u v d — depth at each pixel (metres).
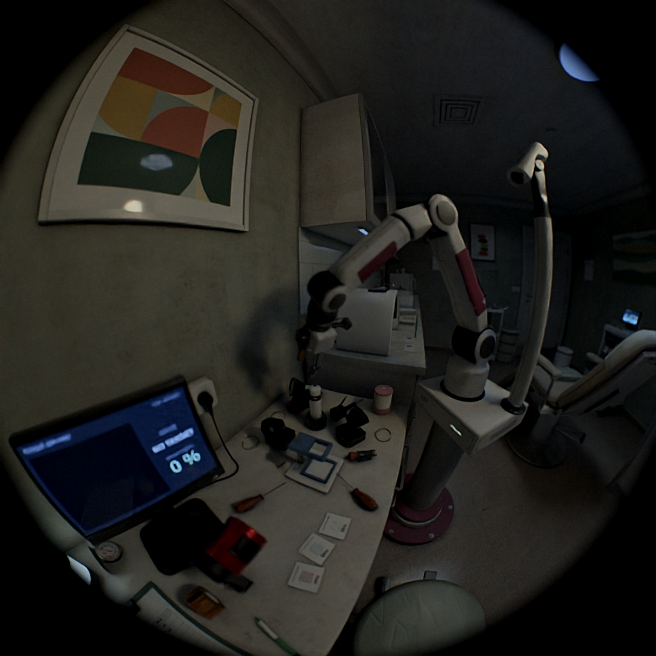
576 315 1.621
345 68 0.636
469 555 0.355
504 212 2.125
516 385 0.393
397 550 0.509
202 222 0.411
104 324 0.241
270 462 0.471
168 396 0.267
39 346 0.113
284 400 0.787
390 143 1.451
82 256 0.187
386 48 0.450
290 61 0.521
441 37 0.282
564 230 1.636
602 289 1.044
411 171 1.965
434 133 1.168
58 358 0.148
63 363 0.156
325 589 0.140
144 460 0.201
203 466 0.294
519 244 2.118
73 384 0.170
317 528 0.281
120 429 0.183
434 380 0.635
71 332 0.176
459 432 0.415
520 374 0.385
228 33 0.218
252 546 0.162
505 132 0.823
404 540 0.536
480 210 2.304
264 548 0.221
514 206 2.009
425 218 0.392
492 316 2.475
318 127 0.705
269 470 0.442
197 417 0.307
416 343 0.970
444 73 0.525
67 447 0.095
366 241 0.405
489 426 0.367
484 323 0.461
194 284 0.437
